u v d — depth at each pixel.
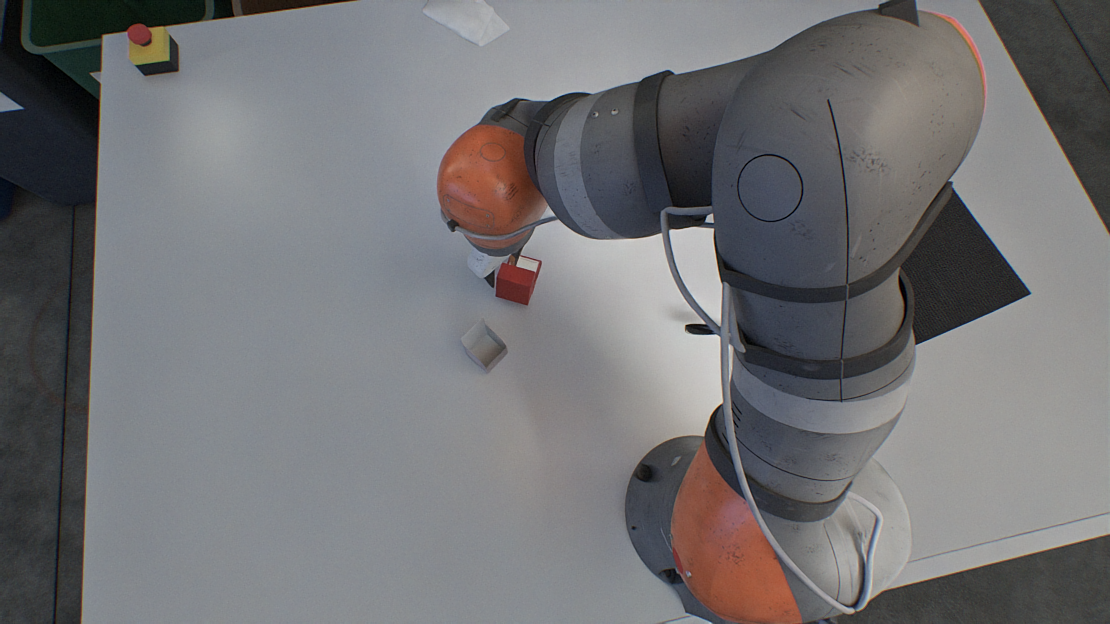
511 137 0.634
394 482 0.948
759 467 0.487
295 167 1.126
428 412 0.985
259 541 0.914
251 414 0.975
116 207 1.089
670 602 0.903
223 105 1.166
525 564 0.914
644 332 1.041
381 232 1.088
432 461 0.960
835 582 0.520
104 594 0.884
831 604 0.518
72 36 1.510
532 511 0.940
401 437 0.971
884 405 0.430
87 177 1.841
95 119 1.697
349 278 1.057
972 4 1.308
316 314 1.034
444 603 0.894
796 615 0.539
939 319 1.062
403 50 1.222
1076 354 1.051
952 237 1.116
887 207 0.312
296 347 1.014
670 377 1.016
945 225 1.124
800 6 1.291
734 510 0.510
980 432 1.001
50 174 1.792
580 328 1.040
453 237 1.089
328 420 0.976
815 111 0.301
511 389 1.001
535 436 0.977
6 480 1.698
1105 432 1.008
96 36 1.611
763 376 0.450
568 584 0.907
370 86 1.191
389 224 1.094
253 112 1.163
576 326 1.041
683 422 0.992
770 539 0.476
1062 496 0.971
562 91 1.201
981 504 0.963
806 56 0.319
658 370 1.020
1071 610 1.670
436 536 0.924
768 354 0.418
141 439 0.957
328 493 0.939
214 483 0.939
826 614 0.541
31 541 1.648
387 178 1.125
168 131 1.144
